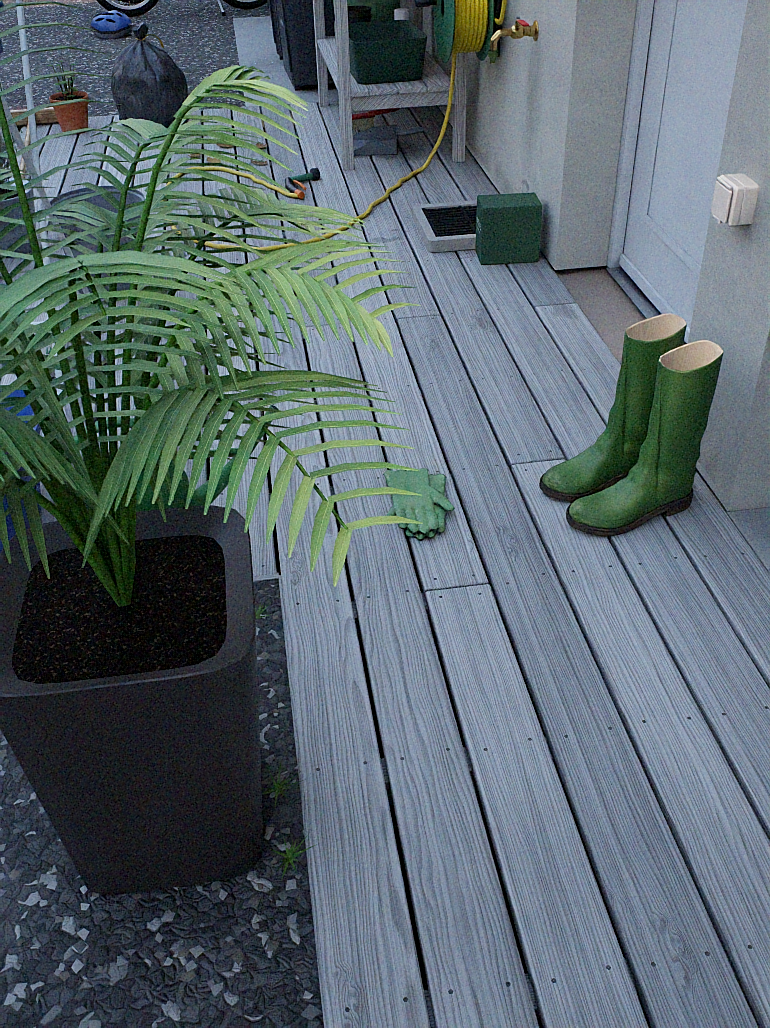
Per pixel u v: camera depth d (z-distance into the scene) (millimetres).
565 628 1876
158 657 1222
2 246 3340
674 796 1568
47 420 1079
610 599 1938
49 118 4613
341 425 889
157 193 1024
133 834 1355
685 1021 1289
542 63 3091
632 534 2098
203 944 1393
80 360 984
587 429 2430
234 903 1442
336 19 3688
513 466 2311
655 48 2765
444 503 2152
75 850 1374
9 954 1387
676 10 2611
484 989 1328
